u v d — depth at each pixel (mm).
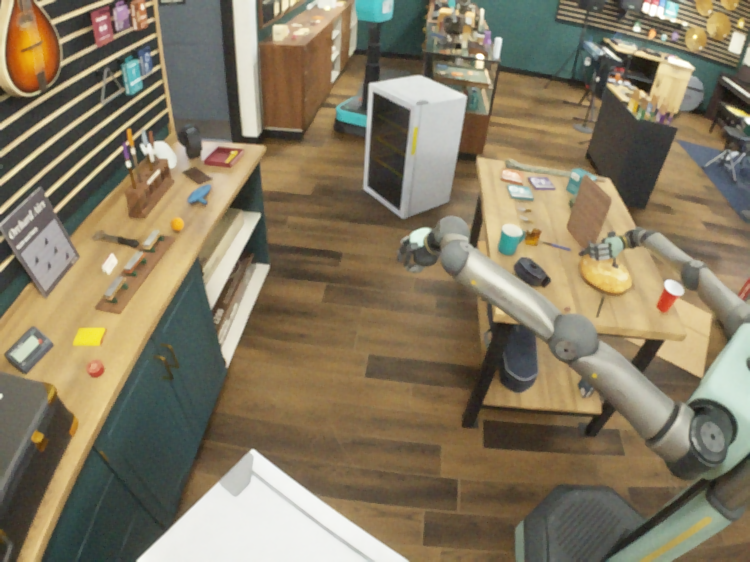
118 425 1186
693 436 753
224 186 1921
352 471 1911
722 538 1653
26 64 1049
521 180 2233
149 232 1656
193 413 1736
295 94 3880
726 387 800
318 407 2142
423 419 2131
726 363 850
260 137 4070
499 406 1985
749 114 5511
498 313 1548
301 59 3667
